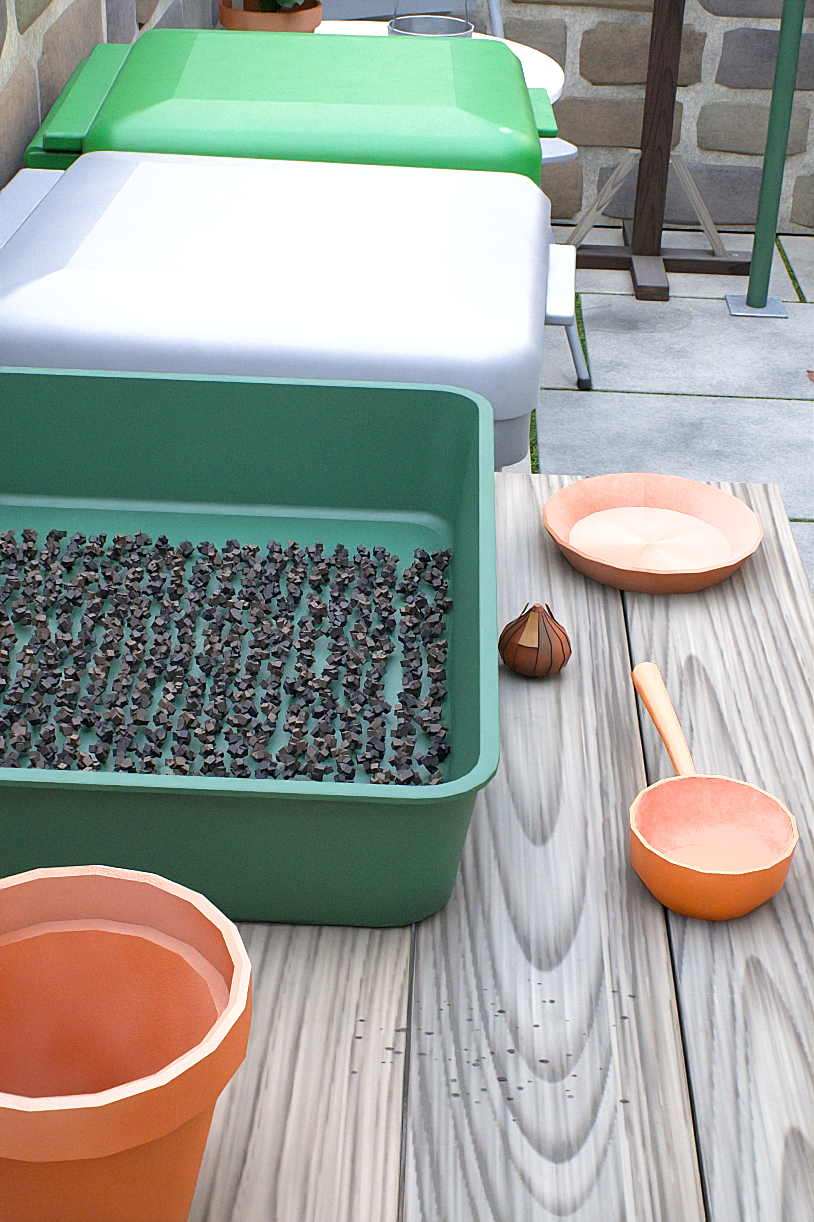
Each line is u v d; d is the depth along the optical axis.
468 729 0.909
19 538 1.184
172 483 1.221
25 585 1.122
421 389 1.193
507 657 1.058
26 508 1.220
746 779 0.985
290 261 1.548
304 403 1.199
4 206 1.732
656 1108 0.776
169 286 1.498
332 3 3.475
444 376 1.439
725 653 1.096
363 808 0.821
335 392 1.196
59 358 1.458
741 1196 0.736
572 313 1.567
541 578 1.168
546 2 4.204
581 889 0.901
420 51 2.191
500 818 0.949
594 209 4.143
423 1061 0.796
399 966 0.848
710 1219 0.728
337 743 0.996
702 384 3.638
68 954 0.721
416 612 1.102
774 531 1.234
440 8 3.588
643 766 0.994
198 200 1.681
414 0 3.562
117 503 1.225
